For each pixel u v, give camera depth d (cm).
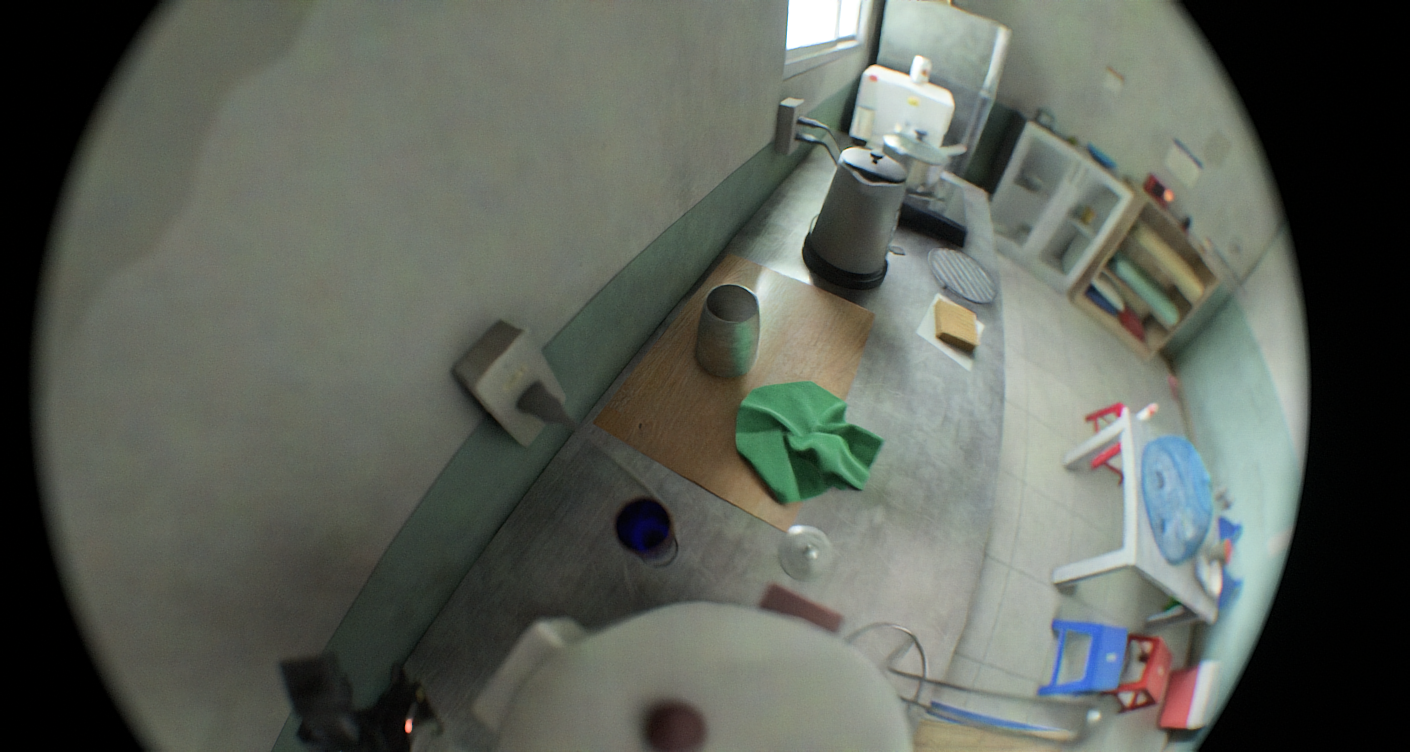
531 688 16.8
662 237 48.4
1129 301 146.8
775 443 46.7
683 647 16.9
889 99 97.7
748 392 52.3
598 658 17.2
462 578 40.3
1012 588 92.9
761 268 65.8
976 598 94.6
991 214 176.8
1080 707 7.0
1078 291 161.8
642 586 39.8
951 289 60.6
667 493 45.7
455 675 33.2
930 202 69.6
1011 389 138.5
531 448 43.6
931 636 32.6
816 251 63.5
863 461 45.4
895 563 38.4
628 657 16.8
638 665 16.2
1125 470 72.3
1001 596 92.5
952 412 48.5
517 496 45.1
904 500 42.5
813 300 61.1
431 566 34.0
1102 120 89.5
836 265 61.1
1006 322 161.1
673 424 50.3
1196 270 74.7
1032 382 139.4
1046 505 106.8
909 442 46.7
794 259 67.4
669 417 50.9
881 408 49.9
